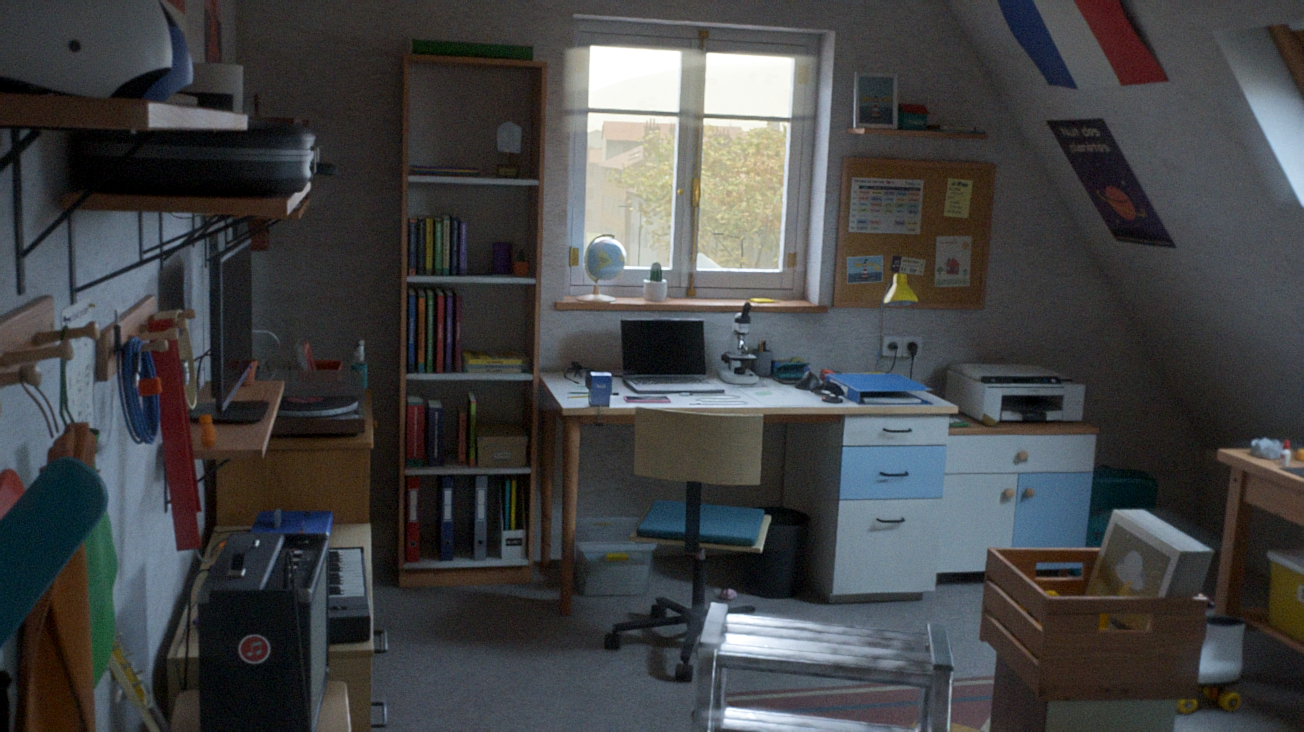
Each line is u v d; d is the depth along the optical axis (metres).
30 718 1.354
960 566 4.859
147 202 1.829
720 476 3.864
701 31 4.960
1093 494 5.018
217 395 2.833
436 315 4.570
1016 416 4.897
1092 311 5.351
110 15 1.000
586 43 4.894
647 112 4.995
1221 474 5.475
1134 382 5.451
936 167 5.083
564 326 4.889
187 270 3.248
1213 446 5.492
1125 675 2.777
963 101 5.073
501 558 4.706
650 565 5.014
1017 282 5.256
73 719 1.404
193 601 3.046
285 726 2.390
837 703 3.818
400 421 4.517
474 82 4.633
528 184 4.474
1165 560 2.808
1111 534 3.049
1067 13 4.232
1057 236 5.259
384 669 3.936
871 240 5.078
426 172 4.441
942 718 2.134
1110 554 3.031
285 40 4.503
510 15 4.651
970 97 5.076
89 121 0.943
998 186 5.166
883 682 2.188
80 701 1.400
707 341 5.019
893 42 4.971
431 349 4.525
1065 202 5.210
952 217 5.134
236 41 4.470
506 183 4.457
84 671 1.407
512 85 4.663
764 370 4.976
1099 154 4.693
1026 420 4.925
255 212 1.862
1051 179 5.185
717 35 4.993
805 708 3.775
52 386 1.822
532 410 4.617
